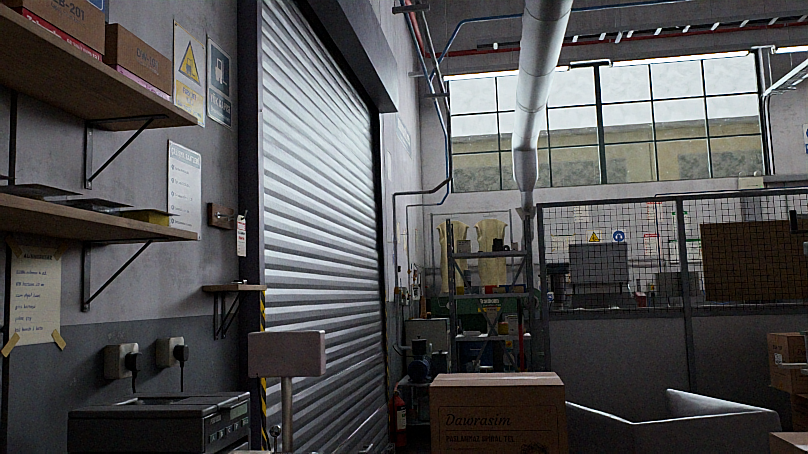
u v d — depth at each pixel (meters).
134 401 1.336
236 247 2.381
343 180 3.992
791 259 4.976
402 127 7.037
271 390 2.528
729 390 4.930
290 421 1.772
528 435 1.800
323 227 3.466
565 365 5.134
